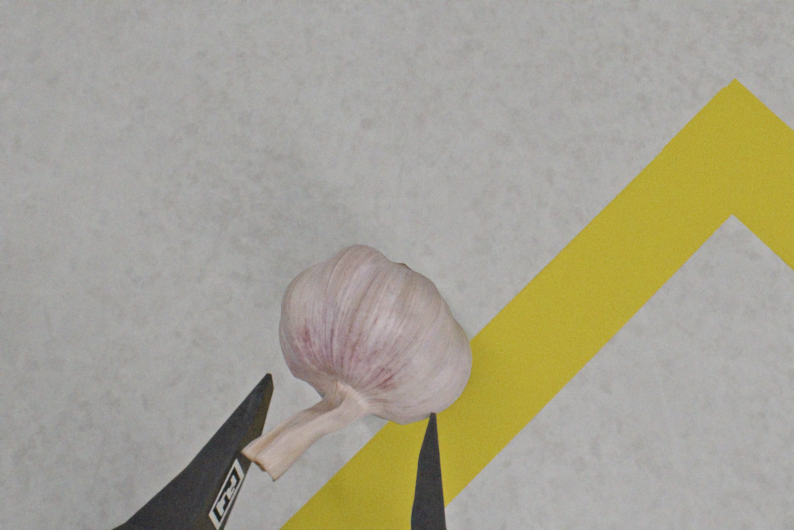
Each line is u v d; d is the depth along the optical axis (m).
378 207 0.548
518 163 0.555
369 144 0.557
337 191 0.551
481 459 0.516
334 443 0.518
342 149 0.556
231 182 0.552
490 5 0.578
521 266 0.541
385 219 0.547
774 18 0.576
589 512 0.510
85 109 0.562
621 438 0.519
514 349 0.530
